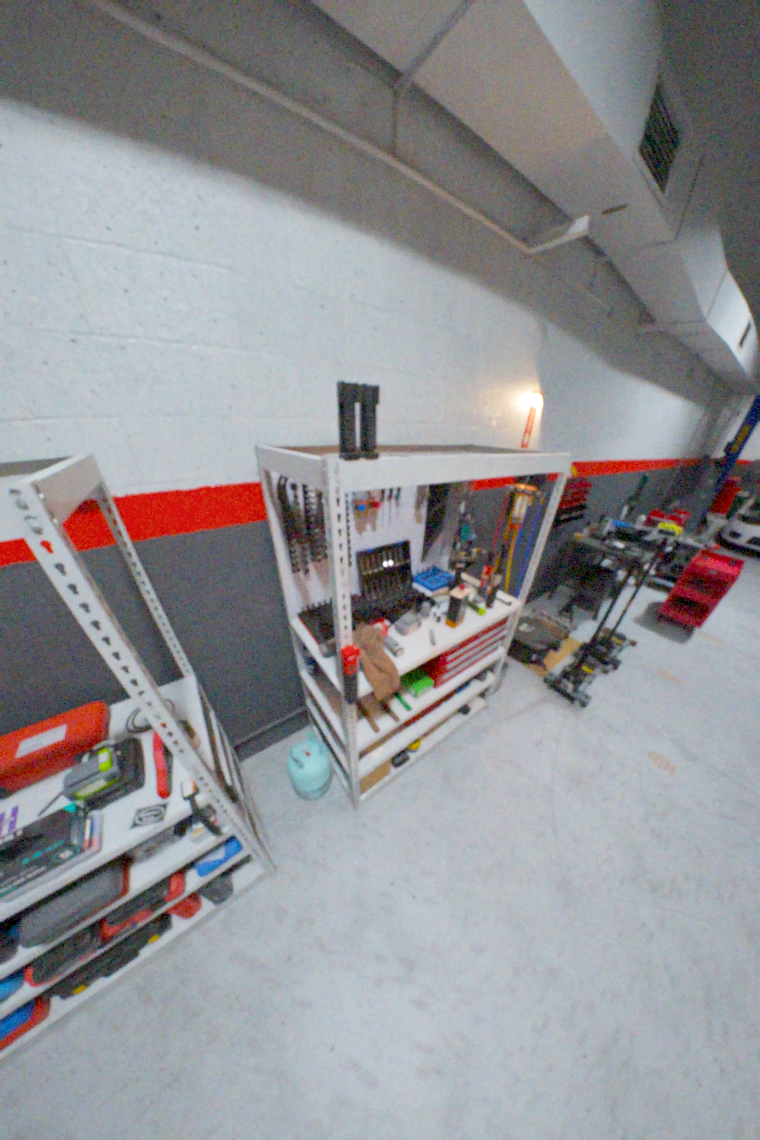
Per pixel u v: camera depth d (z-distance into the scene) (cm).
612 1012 101.0
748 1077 86.6
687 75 133.9
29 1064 84.4
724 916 123.1
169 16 51.1
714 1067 88.9
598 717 218.3
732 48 142.2
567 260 150.4
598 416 251.7
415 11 59.0
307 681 159.9
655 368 278.0
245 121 65.8
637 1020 99.0
